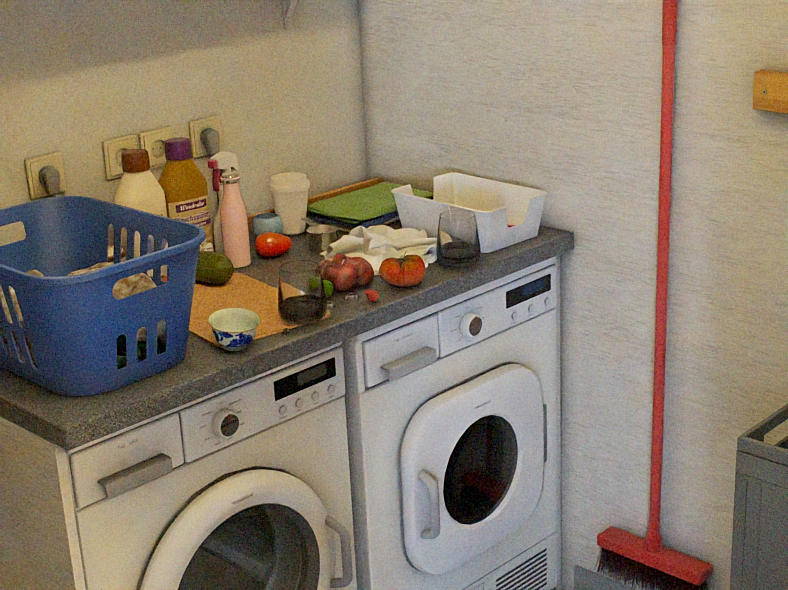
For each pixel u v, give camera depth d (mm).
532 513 2966
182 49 2809
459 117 3011
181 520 2275
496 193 2918
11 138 2564
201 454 2301
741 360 2651
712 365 2705
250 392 2354
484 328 2760
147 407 2125
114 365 2133
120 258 2402
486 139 2972
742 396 2673
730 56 2483
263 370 2290
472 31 2914
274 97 3018
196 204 2692
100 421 2064
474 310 2724
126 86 2728
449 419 2678
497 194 2917
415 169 3156
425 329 2627
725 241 2602
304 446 2485
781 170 2473
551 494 3071
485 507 2882
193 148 2875
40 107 2595
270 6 2955
